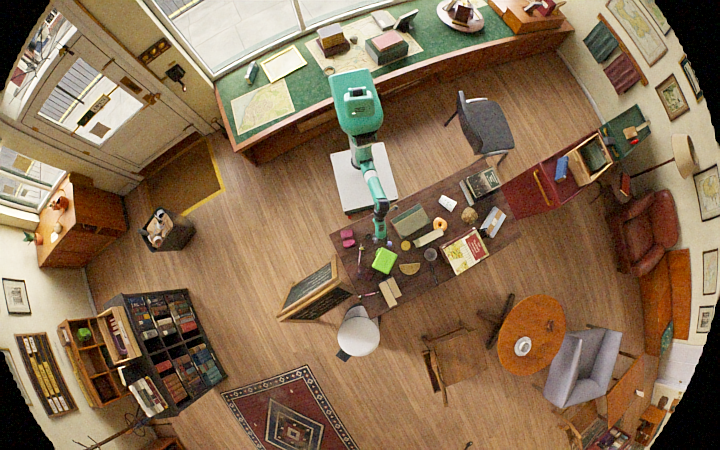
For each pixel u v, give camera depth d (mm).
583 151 1928
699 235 1405
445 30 2455
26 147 1232
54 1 384
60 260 2386
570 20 2386
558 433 2461
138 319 1966
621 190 2218
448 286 2802
